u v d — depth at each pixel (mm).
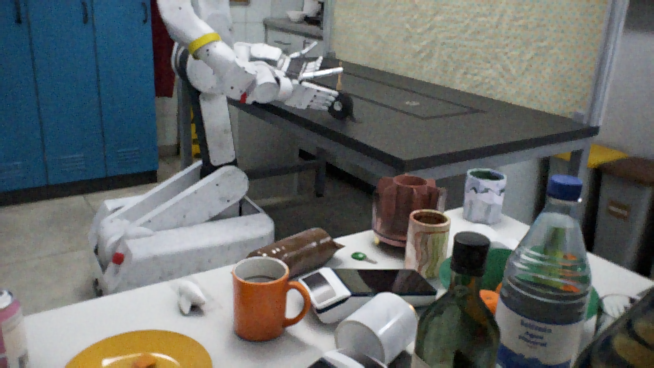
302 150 4017
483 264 493
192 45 1548
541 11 2036
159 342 786
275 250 946
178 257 1867
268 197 3315
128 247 1848
